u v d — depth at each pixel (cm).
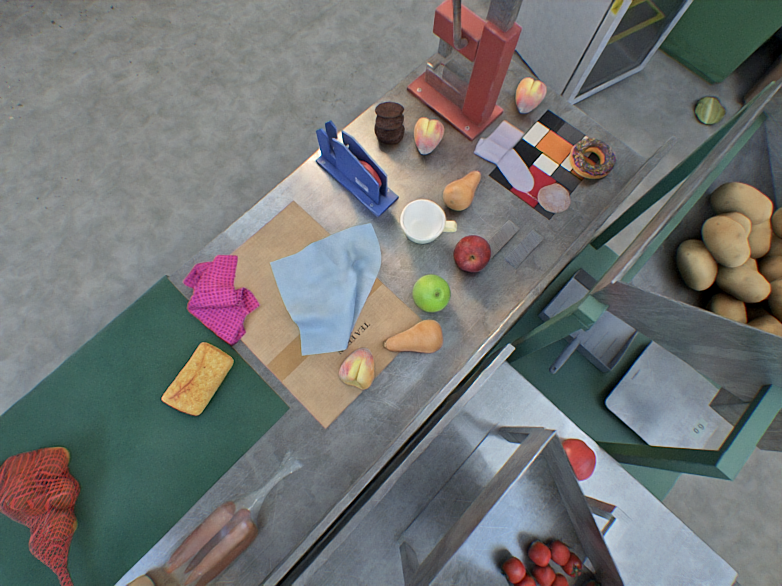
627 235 190.2
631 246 67.5
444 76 105.4
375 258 99.1
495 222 102.7
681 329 64.7
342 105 206.4
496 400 91.2
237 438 87.8
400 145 108.1
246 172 195.4
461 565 61.6
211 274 94.8
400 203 103.6
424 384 91.8
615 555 83.3
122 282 179.9
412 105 111.5
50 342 172.4
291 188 104.2
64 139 198.6
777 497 161.1
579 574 66.5
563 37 185.5
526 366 129.3
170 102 205.2
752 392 77.7
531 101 107.1
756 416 69.7
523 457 60.1
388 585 81.3
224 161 196.8
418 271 98.9
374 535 83.6
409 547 81.2
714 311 71.8
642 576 82.4
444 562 54.1
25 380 168.1
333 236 100.1
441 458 87.8
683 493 161.0
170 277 97.4
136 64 211.1
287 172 195.8
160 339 93.1
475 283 98.3
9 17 218.0
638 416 121.9
